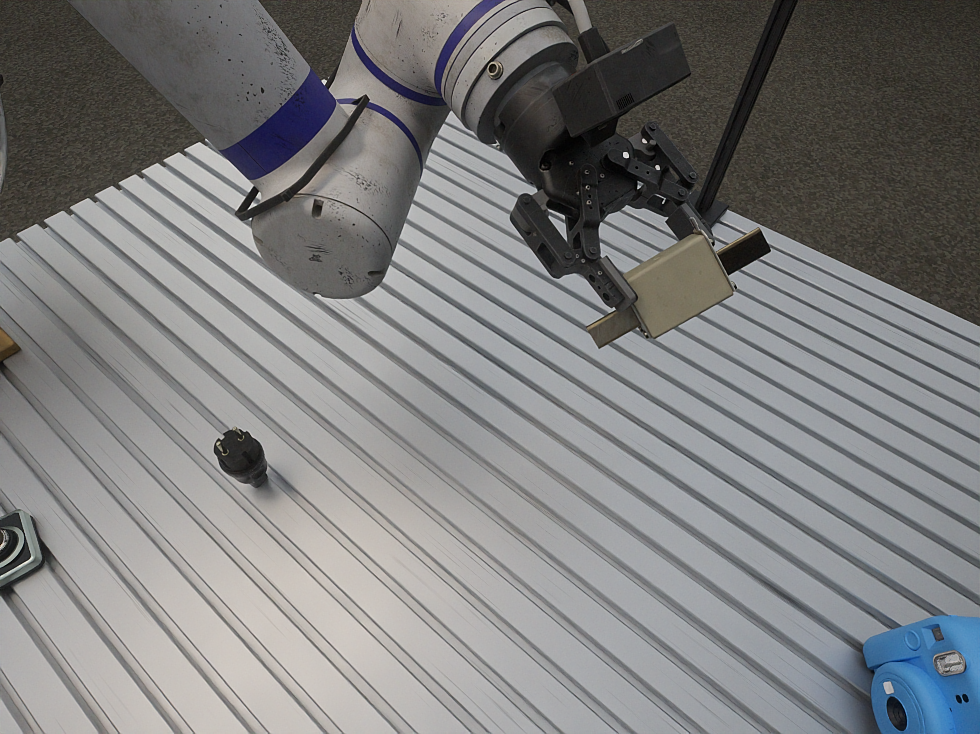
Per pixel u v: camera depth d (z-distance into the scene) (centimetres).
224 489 60.6
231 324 72.2
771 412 67.9
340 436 64.7
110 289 75.0
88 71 258.8
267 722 47.5
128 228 83.7
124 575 55.2
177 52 32.7
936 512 60.0
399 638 51.5
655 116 249.9
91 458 61.1
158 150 225.8
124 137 230.2
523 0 38.2
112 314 72.6
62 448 61.6
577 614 53.2
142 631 51.3
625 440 64.0
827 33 300.9
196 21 32.1
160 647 50.6
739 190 221.1
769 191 221.2
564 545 56.9
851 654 51.8
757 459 63.2
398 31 41.8
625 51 31.8
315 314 73.5
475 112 40.5
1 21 283.9
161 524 57.0
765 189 221.9
